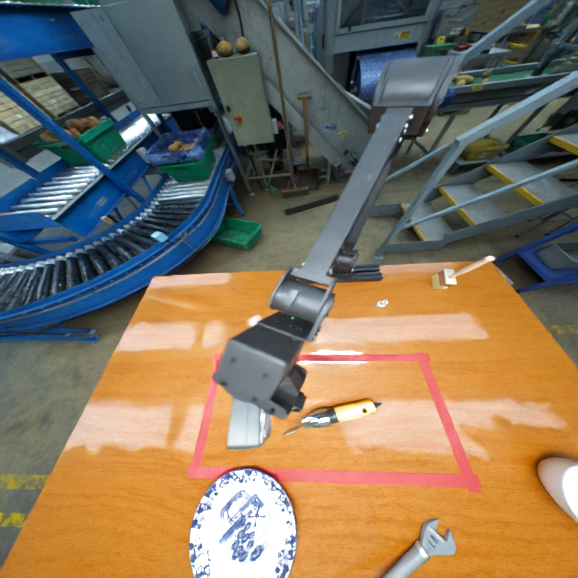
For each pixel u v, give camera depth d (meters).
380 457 0.434
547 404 0.460
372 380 0.523
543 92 0.576
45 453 1.062
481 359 0.528
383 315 0.628
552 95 0.572
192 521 0.391
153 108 1.506
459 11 4.801
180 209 1.336
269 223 2.058
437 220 1.595
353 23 2.081
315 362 0.564
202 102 1.479
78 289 0.983
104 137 1.447
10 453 1.078
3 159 1.213
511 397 0.474
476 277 0.676
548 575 0.329
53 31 1.150
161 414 0.524
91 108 1.781
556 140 1.194
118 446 0.492
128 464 0.469
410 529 0.372
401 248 1.571
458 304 0.625
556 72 1.679
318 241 0.203
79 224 1.186
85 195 1.235
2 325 1.020
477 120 3.089
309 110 1.647
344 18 2.066
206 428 0.496
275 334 0.174
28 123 5.328
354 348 0.576
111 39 1.162
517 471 0.402
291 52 1.314
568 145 1.144
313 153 2.959
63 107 6.450
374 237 1.787
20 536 0.416
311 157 2.885
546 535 0.353
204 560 0.364
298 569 0.357
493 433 0.439
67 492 0.450
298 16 2.138
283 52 1.313
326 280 0.193
